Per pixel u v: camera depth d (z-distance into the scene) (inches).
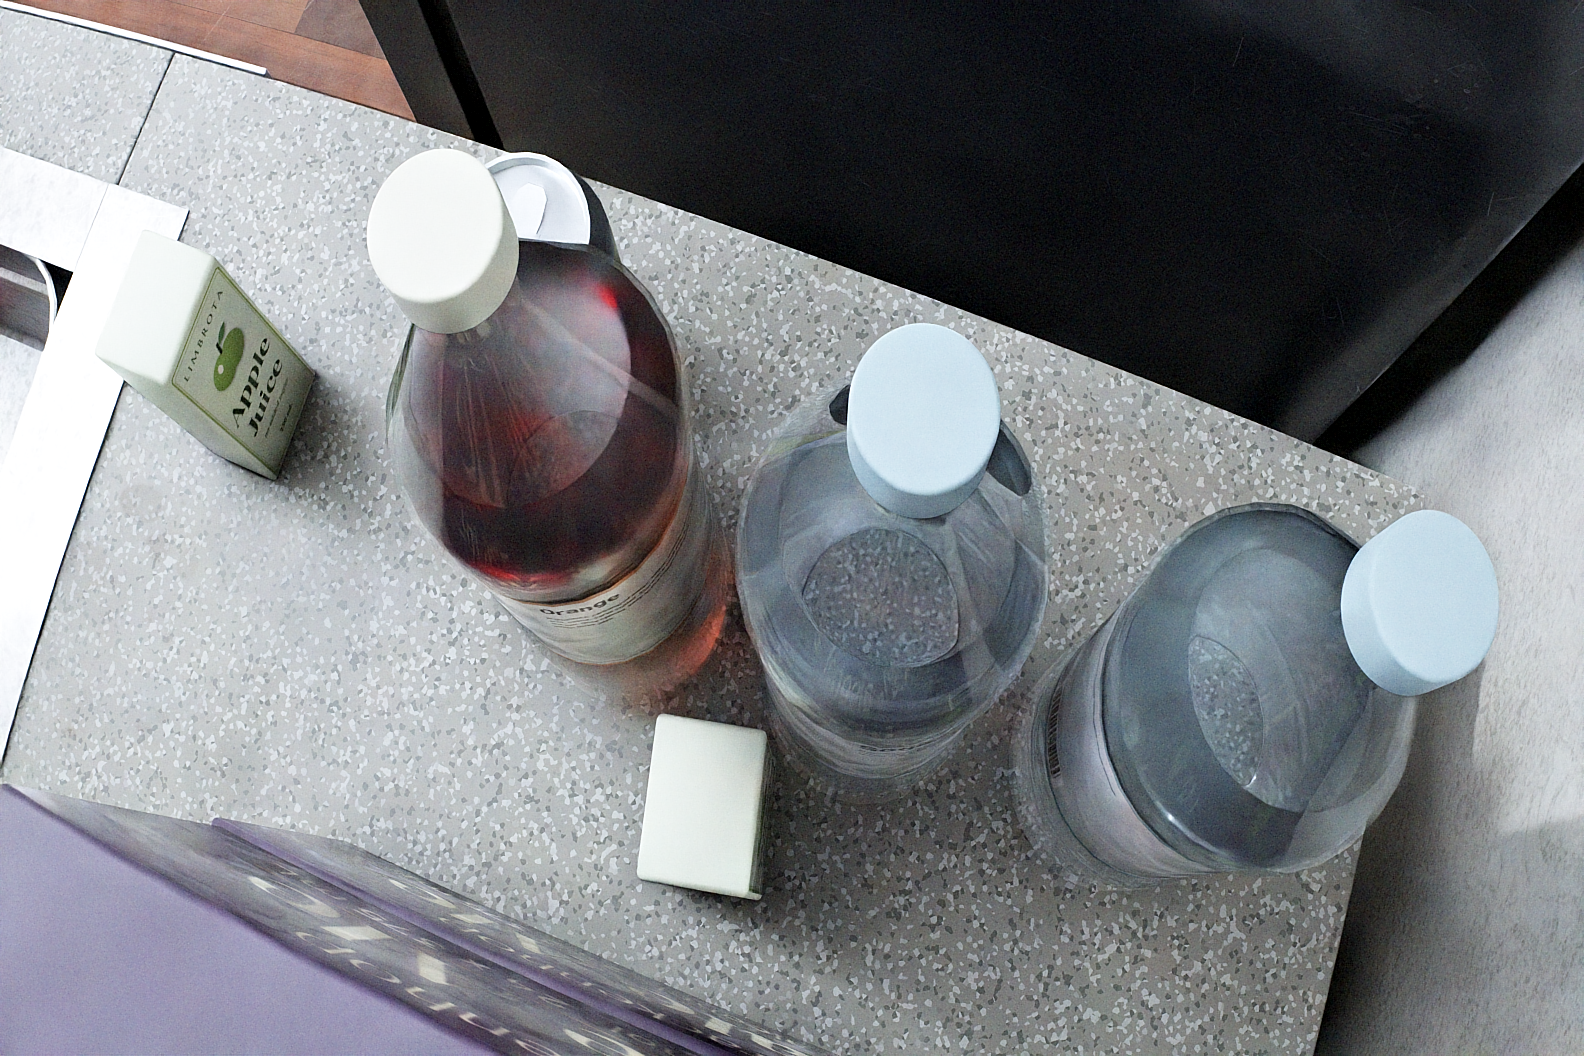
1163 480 22.79
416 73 31.16
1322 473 22.75
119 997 11.10
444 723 22.25
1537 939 17.87
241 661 22.53
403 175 10.59
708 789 17.32
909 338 10.20
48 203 24.39
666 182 31.93
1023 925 21.38
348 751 22.18
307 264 23.98
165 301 18.89
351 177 24.31
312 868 16.58
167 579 22.85
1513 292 25.03
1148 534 22.61
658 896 21.61
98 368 23.62
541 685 22.34
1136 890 21.44
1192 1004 21.04
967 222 28.41
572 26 26.83
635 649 18.60
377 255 10.45
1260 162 22.40
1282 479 22.74
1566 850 17.75
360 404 23.40
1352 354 26.90
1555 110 17.79
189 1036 11.03
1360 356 26.83
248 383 21.15
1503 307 25.44
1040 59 22.31
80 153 24.67
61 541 22.97
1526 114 18.20
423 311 10.56
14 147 24.79
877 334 23.42
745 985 21.30
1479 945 19.76
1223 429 22.94
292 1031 11.03
